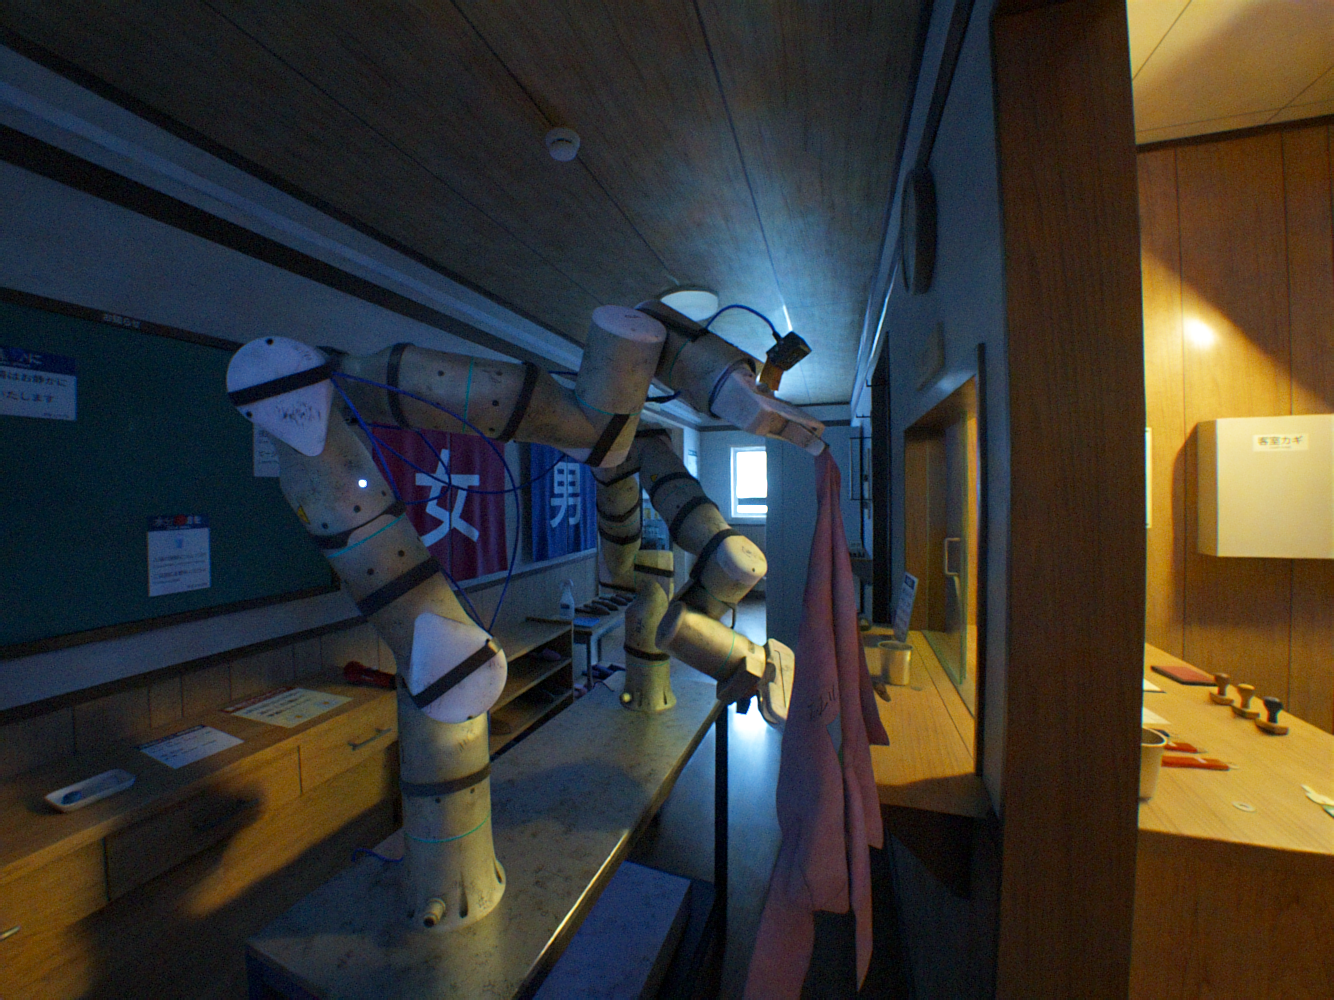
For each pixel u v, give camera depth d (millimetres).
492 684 648
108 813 915
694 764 2552
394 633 608
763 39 1116
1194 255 1400
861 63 1179
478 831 709
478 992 577
